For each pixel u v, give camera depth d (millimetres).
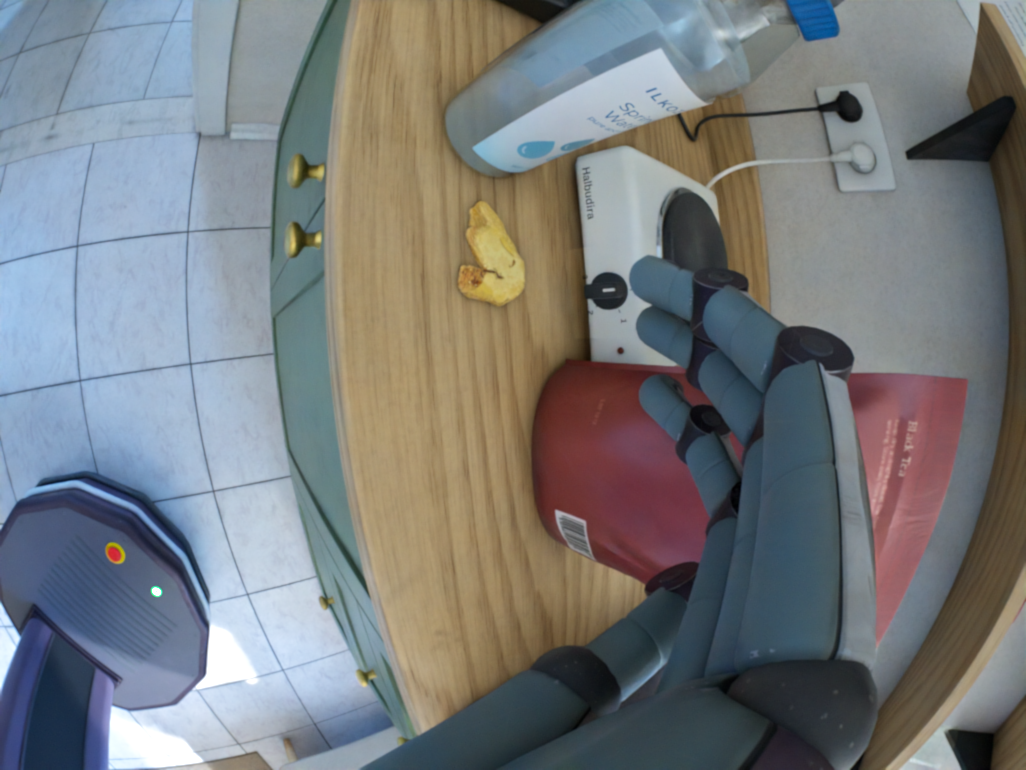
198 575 665
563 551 289
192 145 632
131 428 626
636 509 194
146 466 654
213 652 731
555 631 297
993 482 185
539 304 249
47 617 273
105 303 555
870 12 183
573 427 221
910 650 250
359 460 182
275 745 809
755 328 64
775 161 359
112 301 568
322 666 964
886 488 113
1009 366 173
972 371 222
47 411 452
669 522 180
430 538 212
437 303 203
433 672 218
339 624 738
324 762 752
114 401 593
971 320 217
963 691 94
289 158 530
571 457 223
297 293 405
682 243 248
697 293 82
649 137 326
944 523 248
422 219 191
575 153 260
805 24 65
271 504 882
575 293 270
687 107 122
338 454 336
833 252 352
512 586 257
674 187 258
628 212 230
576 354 276
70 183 415
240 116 642
